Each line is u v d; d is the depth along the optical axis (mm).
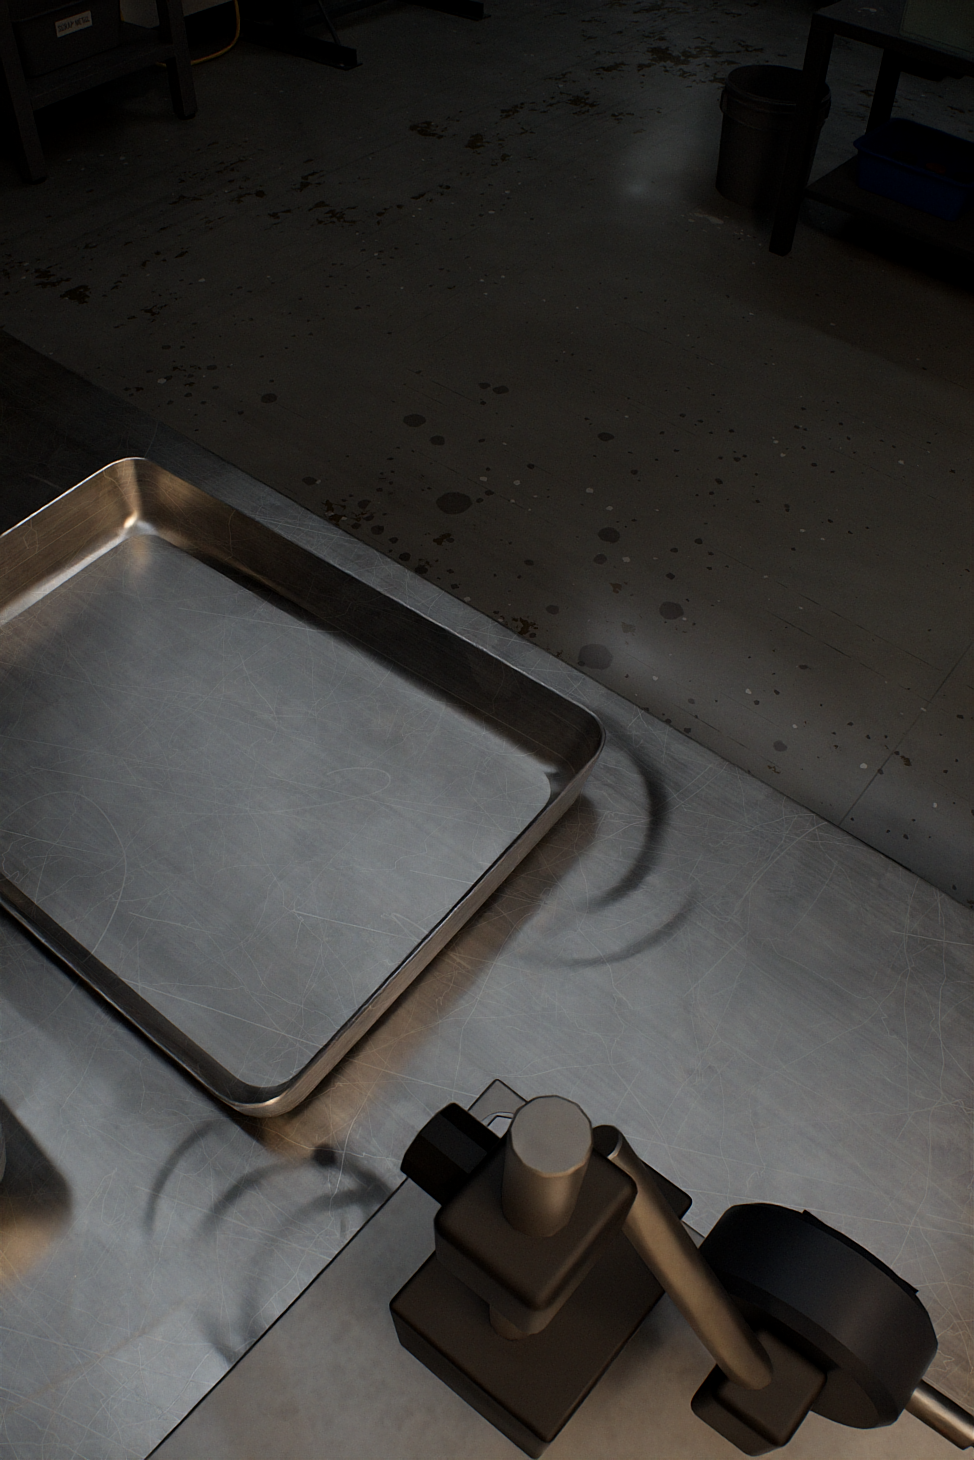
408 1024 376
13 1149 346
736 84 2616
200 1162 345
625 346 2267
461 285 2417
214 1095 359
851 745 1617
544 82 3189
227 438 2067
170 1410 299
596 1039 373
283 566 488
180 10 2797
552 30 3494
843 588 1823
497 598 1802
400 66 3268
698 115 3049
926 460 2044
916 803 1552
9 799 429
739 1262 236
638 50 3385
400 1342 296
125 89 3182
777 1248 234
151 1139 350
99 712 457
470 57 3320
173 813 426
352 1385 294
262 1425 287
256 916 398
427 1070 366
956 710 1660
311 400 2142
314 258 2494
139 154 2874
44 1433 293
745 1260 235
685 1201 297
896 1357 220
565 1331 255
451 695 459
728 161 2638
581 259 2495
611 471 2008
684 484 1987
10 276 2466
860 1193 339
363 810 427
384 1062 367
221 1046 367
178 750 445
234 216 2631
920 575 1846
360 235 2563
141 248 2535
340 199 2683
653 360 2236
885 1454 280
